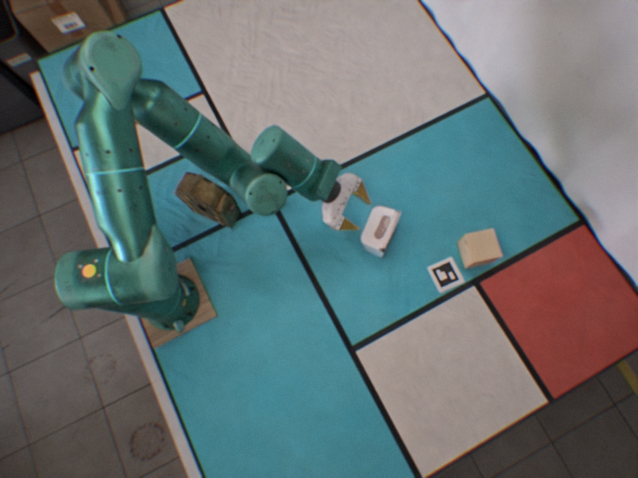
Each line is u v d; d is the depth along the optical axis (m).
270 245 1.256
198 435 1.112
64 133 1.365
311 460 1.094
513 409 1.125
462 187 1.304
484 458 1.757
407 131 1.360
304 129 1.364
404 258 1.242
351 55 1.443
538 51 1.142
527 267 1.233
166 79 1.420
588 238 1.256
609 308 1.198
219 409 1.129
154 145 1.351
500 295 1.210
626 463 1.749
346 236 1.262
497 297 1.209
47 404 1.826
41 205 2.084
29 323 1.923
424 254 1.245
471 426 1.114
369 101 1.392
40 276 1.984
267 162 0.923
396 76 1.418
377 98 1.395
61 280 0.789
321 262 1.240
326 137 1.355
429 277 1.226
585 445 1.768
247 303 1.208
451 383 1.144
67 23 1.812
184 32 1.473
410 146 1.345
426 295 1.212
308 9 1.498
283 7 1.501
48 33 1.821
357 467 1.088
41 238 2.036
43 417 1.811
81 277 0.790
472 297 1.209
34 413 1.816
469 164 1.326
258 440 1.108
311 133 1.360
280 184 0.953
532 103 1.245
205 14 1.495
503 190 1.301
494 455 1.760
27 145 2.177
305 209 1.287
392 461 1.092
